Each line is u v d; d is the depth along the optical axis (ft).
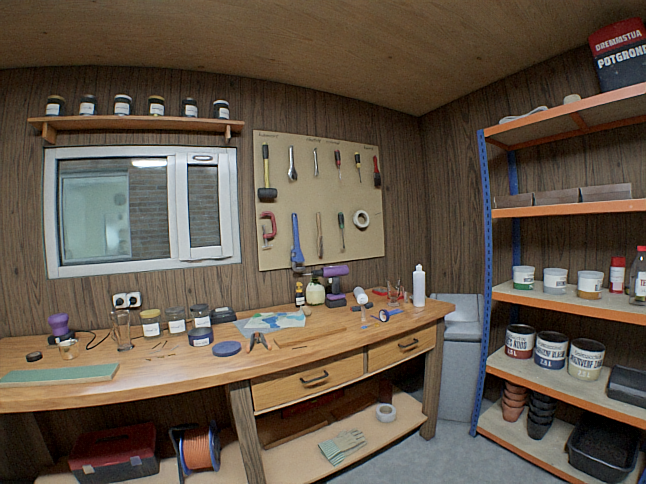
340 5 2.763
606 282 3.002
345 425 4.149
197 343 2.890
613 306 2.282
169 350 2.764
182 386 2.127
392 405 4.599
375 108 5.743
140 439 2.958
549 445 2.974
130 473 2.663
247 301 4.433
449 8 2.686
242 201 4.376
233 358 2.625
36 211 2.836
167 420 3.717
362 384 5.460
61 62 2.769
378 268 5.796
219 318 3.746
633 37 1.750
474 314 4.511
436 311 3.767
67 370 1.948
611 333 2.883
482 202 5.087
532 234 4.156
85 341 2.809
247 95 4.351
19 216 2.705
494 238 4.892
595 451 2.401
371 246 5.618
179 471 2.749
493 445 3.626
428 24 3.047
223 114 3.855
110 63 3.176
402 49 3.683
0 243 2.557
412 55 3.830
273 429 4.100
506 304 4.678
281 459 3.392
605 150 2.870
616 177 2.779
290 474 3.096
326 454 3.404
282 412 4.398
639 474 1.754
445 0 2.555
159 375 2.188
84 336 2.971
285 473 3.115
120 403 3.370
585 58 2.811
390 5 2.739
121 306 3.373
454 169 5.655
